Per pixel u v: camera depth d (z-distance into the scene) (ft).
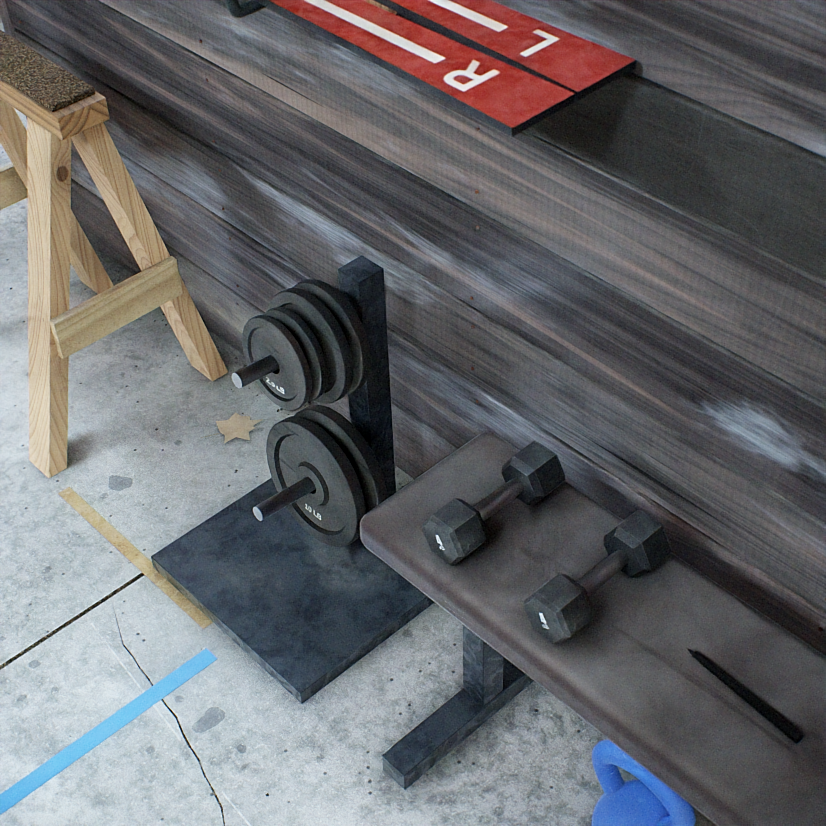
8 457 8.496
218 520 7.916
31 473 8.386
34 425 8.278
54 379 7.993
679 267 5.642
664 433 6.251
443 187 6.573
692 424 6.069
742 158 5.110
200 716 7.044
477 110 4.911
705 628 5.554
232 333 9.098
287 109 7.254
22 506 8.183
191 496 8.201
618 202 5.722
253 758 6.850
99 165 7.489
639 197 5.615
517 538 5.942
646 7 5.091
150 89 8.257
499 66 5.135
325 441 7.064
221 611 7.421
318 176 7.355
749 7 4.751
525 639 5.548
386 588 7.504
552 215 6.079
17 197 9.081
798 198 5.007
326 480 7.226
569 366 6.563
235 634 7.311
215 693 7.147
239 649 7.352
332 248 7.615
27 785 6.773
